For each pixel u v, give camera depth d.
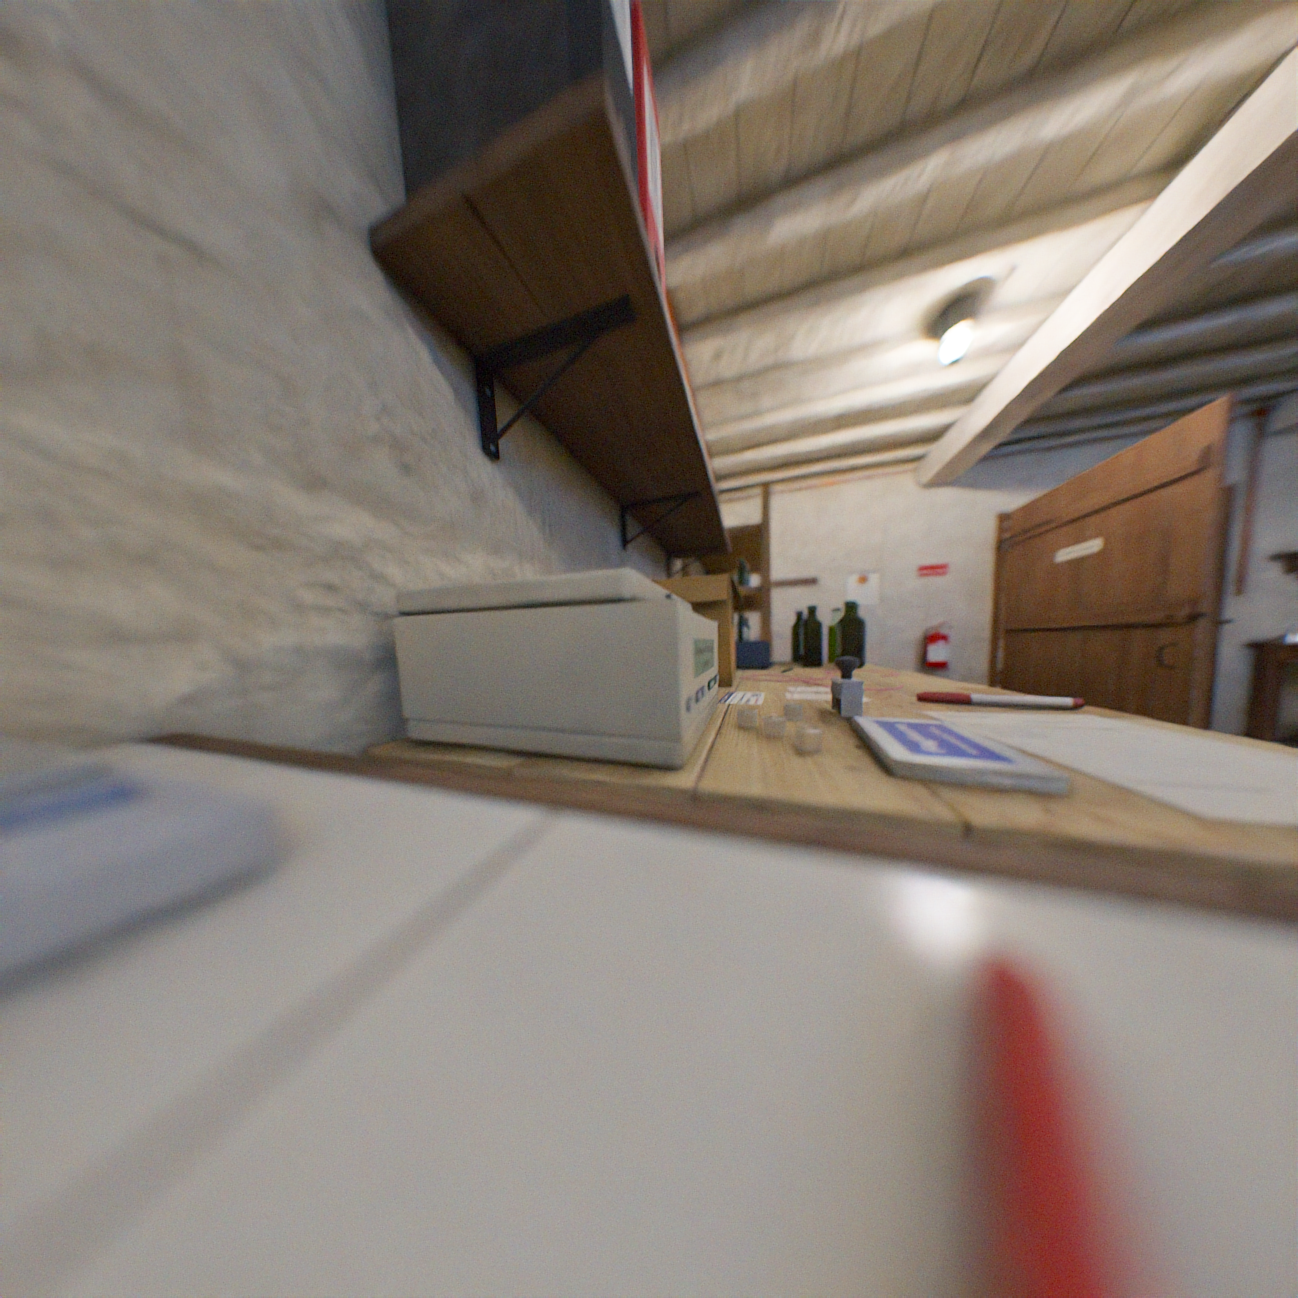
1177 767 0.187
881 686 0.536
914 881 0.057
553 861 0.065
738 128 0.881
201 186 0.194
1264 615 1.996
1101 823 0.135
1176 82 0.784
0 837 0.051
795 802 0.161
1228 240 0.964
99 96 0.164
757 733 0.279
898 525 2.541
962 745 0.204
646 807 0.085
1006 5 0.719
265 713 0.215
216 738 0.166
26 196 0.147
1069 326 1.265
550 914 0.052
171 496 0.182
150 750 0.149
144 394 0.175
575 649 0.209
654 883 0.058
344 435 0.260
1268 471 1.937
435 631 0.246
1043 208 1.062
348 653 0.260
